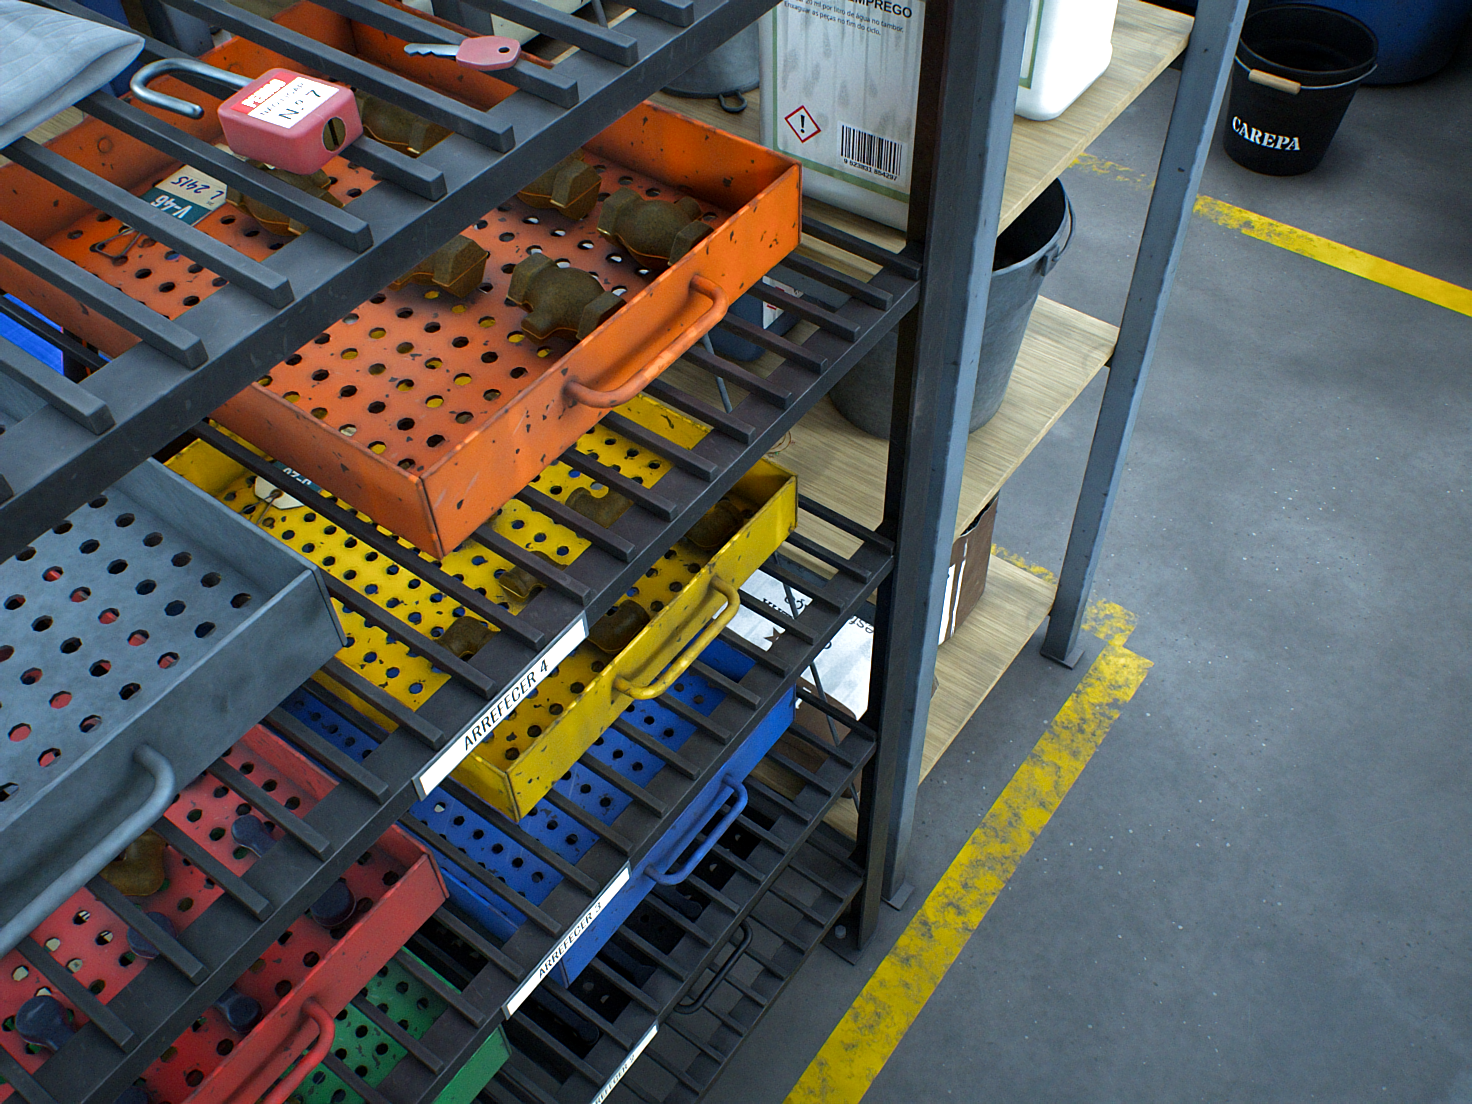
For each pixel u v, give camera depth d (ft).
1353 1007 5.754
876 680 4.679
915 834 6.335
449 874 4.100
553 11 2.029
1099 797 6.431
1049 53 3.942
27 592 2.548
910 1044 5.709
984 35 2.997
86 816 2.121
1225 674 6.858
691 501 2.770
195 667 2.172
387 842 3.208
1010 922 6.043
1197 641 6.994
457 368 2.914
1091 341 5.447
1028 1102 5.543
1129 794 6.437
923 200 3.199
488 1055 3.825
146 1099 2.870
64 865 2.130
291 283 1.686
